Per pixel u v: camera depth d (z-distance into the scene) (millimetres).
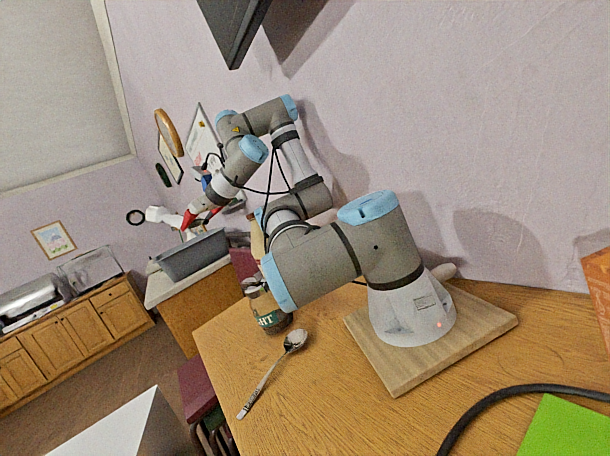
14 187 3708
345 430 316
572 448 215
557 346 300
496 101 333
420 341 365
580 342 293
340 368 411
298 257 353
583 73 268
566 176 313
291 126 590
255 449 344
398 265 364
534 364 293
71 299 3882
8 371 3128
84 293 3712
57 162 3558
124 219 4404
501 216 390
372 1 396
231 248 1281
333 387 383
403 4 365
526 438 234
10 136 2563
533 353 304
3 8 1451
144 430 904
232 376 512
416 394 319
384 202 354
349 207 392
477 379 305
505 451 235
